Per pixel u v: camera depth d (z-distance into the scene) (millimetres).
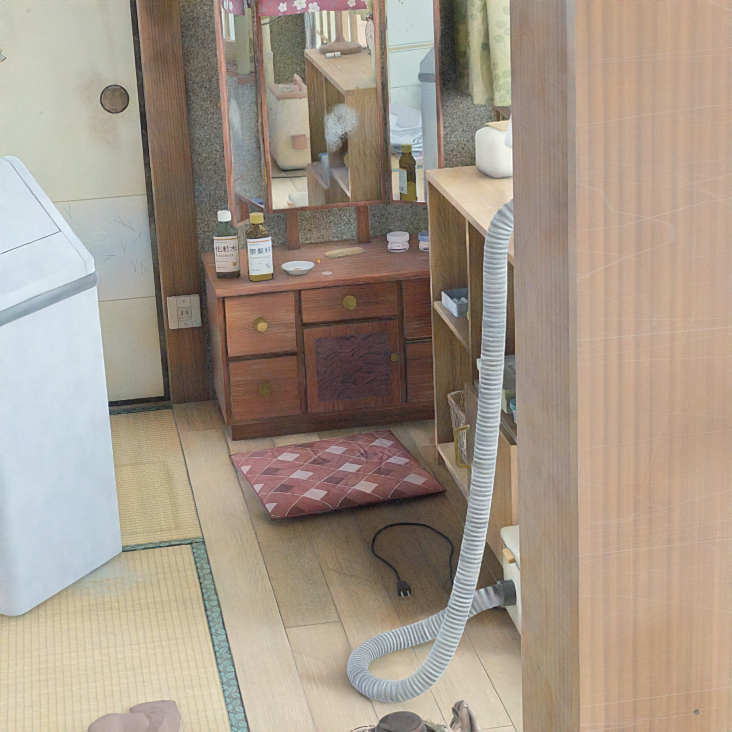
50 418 3458
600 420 812
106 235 4452
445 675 3188
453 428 4041
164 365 4586
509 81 4204
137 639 3374
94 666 3281
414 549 3698
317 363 4275
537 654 921
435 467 4115
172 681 3214
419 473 3999
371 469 4023
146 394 4604
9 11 4237
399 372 4324
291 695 3145
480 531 2993
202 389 4605
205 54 4345
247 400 4275
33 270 3381
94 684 3216
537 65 805
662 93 768
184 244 4474
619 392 810
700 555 845
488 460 2953
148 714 3032
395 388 4334
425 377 4339
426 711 3071
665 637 855
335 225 4543
